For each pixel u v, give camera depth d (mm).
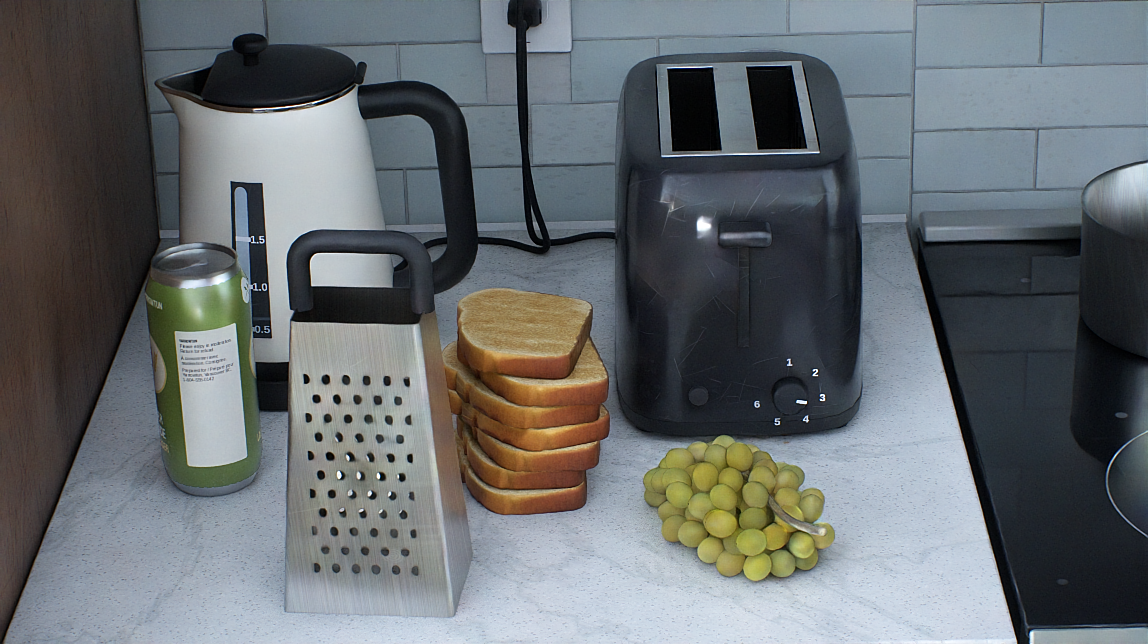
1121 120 2102
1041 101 2096
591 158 2120
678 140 1933
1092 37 2073
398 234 1536
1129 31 2071
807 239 1733
